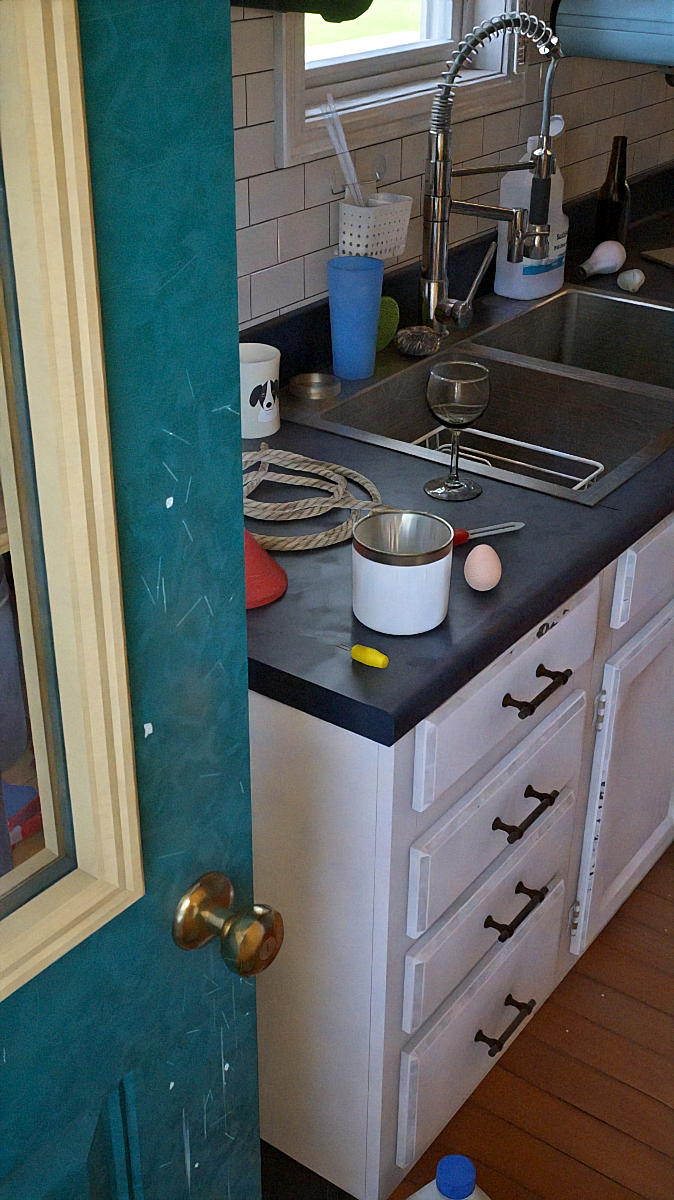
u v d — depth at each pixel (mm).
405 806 1411
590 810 1890
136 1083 1073
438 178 2077
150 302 821
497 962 1731
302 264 2006
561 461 2127
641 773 2019
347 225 2005
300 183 1946
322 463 1745
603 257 2513
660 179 2906
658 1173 1908
